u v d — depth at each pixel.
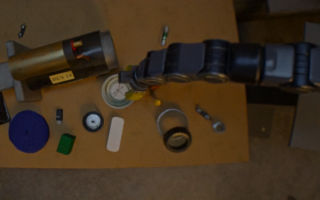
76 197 1.802
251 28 1.414
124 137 0.749
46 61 0.631
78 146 0.798
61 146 0.765
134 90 0.549
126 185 1.683
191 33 0.686
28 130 0.830
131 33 0.747
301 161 1.283
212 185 1.485
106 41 0.658
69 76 0.703
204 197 1.499
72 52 0.610
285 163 1.321
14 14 0.883
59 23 0.826
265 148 1.373
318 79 0.245
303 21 1.288
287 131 1.324
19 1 0.878
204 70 0.334
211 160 0.660
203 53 0.340
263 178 1.369
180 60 0.368
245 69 0.300
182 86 0.694
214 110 0.661
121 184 1.695
